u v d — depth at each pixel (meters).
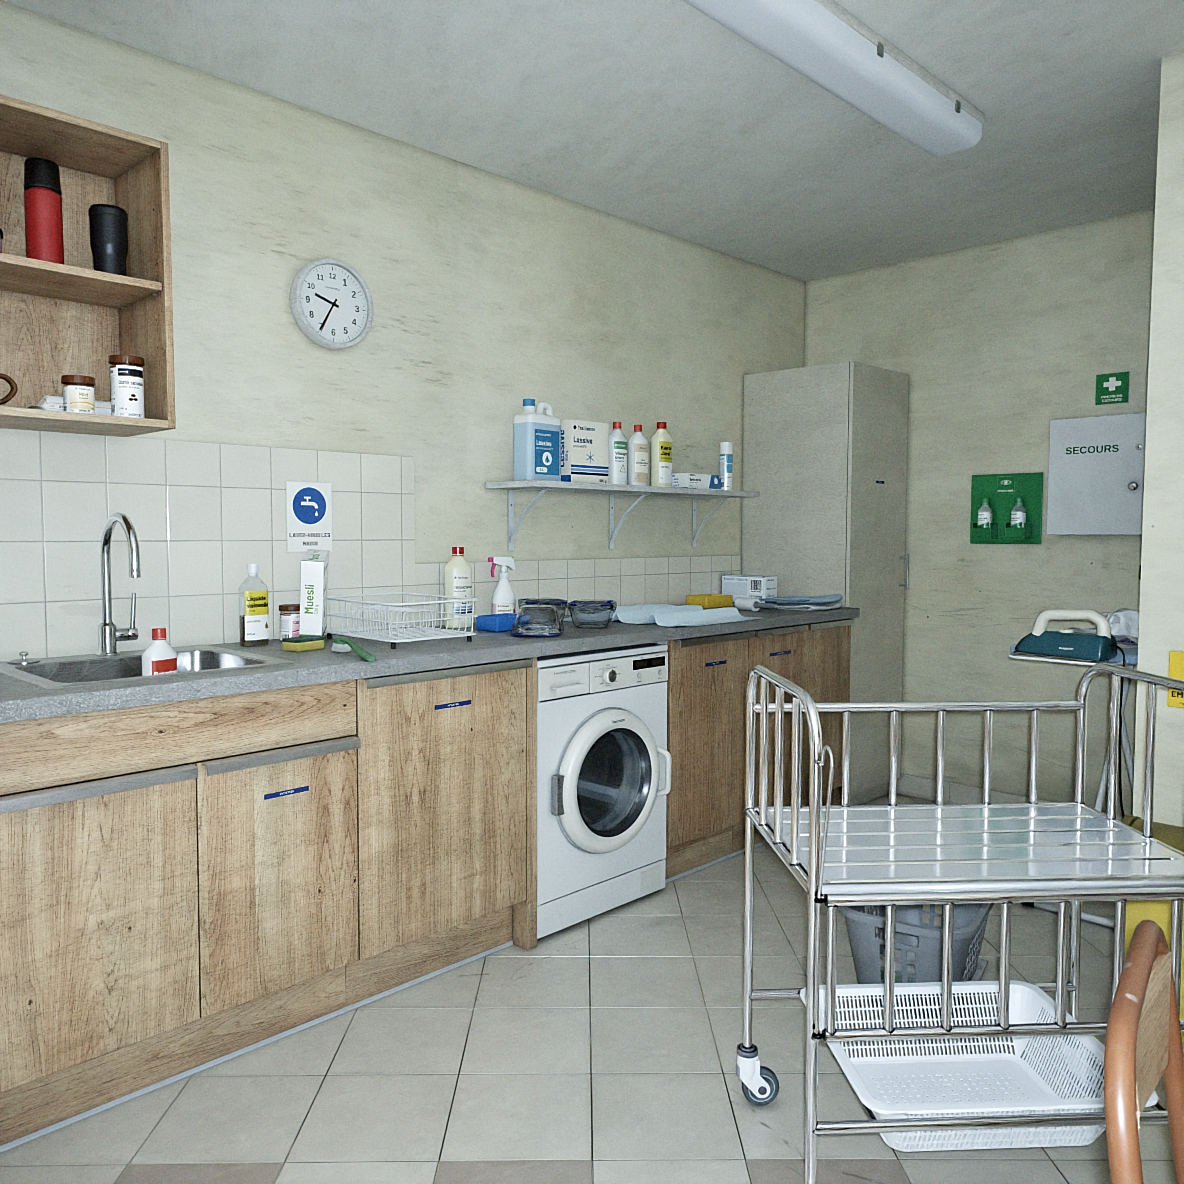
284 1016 2.352
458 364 3.282
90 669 2.371
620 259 3.830
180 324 2.612
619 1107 2.066
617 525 3.883
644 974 2.682
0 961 1.850
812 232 4.008
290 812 2.268
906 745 4.509
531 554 3.557
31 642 2.381
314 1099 2.097
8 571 2.339
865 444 4.158
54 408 2.272
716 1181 1.834
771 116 2.894
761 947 2.859
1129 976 0.853
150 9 2.321
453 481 3.287
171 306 2.279
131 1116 2.037
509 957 2.787
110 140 2.204
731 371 4.382
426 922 2.564
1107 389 3.850
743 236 4.062
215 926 2.150
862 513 4.165
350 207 2.964
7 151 2.274
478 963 2.748
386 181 3.052
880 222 3.879
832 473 4.145
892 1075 1.953
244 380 2.746
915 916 2.870
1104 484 3.734
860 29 2.354
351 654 2.489
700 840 3.514
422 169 3.146
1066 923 1.582
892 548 4.372
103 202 2.434
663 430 3.830
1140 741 2.641
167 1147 1.935
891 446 4.324
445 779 2.589
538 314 3.532
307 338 2.880
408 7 2.302
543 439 3.329
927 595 4.408
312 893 2.318
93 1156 1.909
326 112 2.877
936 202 3.646
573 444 3.456
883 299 4.502
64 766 1.915
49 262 2.103
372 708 2.416
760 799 1.920
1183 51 2.511
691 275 4.150
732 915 3.095
